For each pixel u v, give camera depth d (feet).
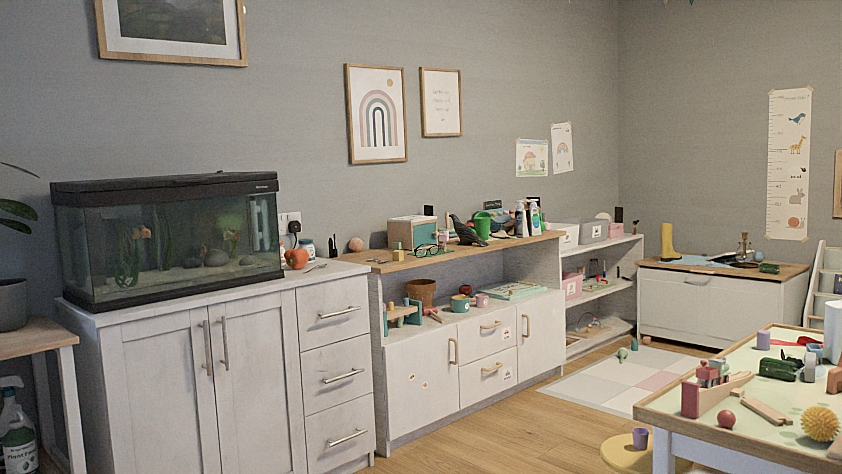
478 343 9.128
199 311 6.198
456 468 7.800
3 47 6.142
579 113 12.958
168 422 6.082
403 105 9.604
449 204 10.516
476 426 8.953
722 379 5.502
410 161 9.861
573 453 8.051
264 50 8.041
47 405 6.387
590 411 9.290
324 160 8.766
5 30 6.144
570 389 10.088
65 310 6.206
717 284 11.303
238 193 6.612
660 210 13.534
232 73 7.766
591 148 13.344
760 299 10.789
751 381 5.893
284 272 7.399
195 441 6.280
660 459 5.387
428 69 9.904
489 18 10.908
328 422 7.351
